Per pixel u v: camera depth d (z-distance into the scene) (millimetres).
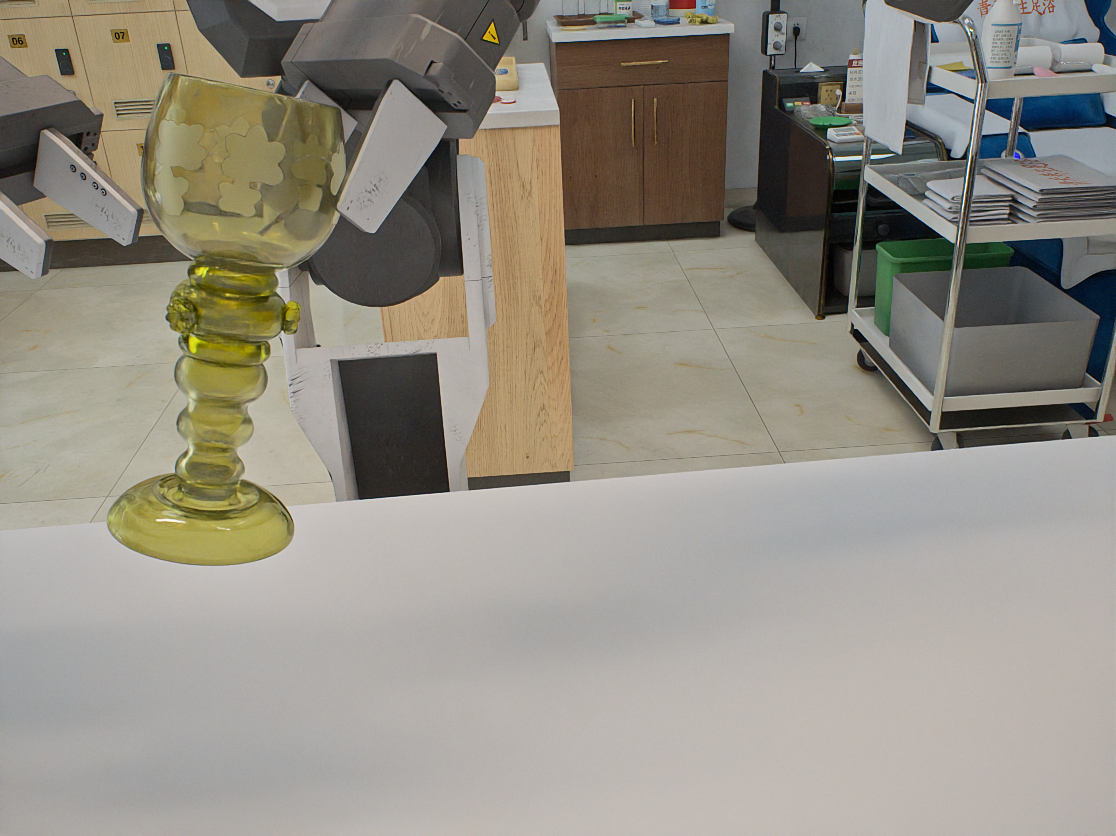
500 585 638
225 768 509
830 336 3038
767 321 3168
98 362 3103
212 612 625
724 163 3804
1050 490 710
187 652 592
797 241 3337
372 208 428
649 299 3391
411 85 425
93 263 3988
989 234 2070
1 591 655
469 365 789
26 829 480
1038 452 758
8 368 3091
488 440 2173
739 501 715
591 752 508
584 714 532
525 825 469
